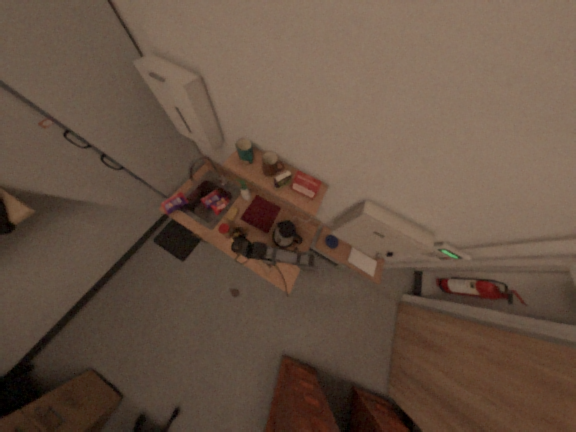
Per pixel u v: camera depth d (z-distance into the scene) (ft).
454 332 3.886
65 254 3.793
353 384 4.671
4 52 1.313
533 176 1.078
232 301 5.257
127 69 2.019
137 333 4.654
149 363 4.406
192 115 2.098
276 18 1.102
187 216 3.398
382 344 5.180
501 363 3.015
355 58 1.059
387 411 4.099
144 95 2.306
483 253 1.854
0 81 1.492
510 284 3.774
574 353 2.428
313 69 1.235
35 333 3.997
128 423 3.905
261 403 4.299
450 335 3.930
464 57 0.836
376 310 5.602
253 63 1.439
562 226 1.227
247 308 5.216
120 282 5.156
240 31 1.283
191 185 3.738
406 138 1.291
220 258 5.803
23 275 3.305
